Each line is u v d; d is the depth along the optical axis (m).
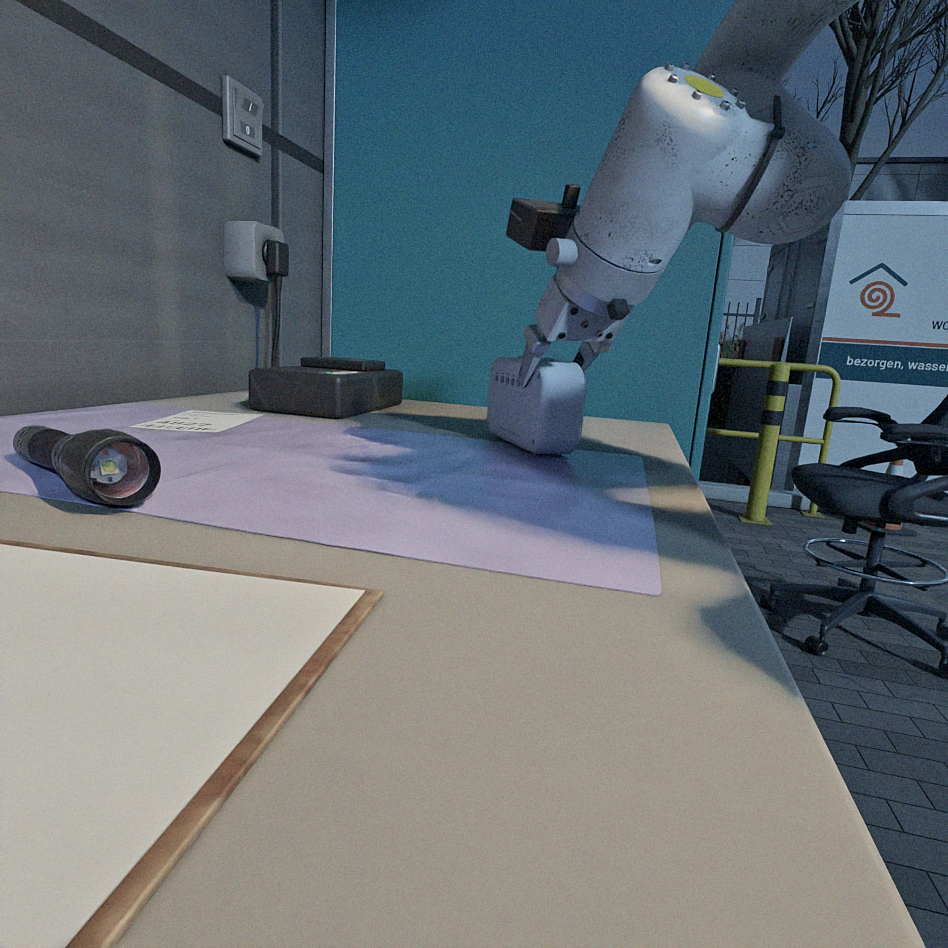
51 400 0.622
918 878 1.241
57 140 0.596
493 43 0.970
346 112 1.050
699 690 0.183
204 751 0.138
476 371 1.077
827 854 0.125
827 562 2.222
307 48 0.992
